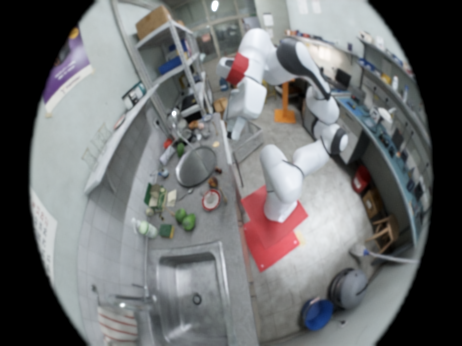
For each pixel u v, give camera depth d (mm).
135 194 663
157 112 1103
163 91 1270
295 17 1327
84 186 295
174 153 1027
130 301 338
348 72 991
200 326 469
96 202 354
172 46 1316
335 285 685
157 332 331
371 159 1072
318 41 1078
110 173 480
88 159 332
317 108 373
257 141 2021
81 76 181
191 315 514
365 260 751
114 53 407
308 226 1273
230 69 261
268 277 1120
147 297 407
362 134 875
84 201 283
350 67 899
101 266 273
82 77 192
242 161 2012
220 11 2030
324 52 1266
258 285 1100
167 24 578
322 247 1095
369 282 540
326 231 1166
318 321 595
